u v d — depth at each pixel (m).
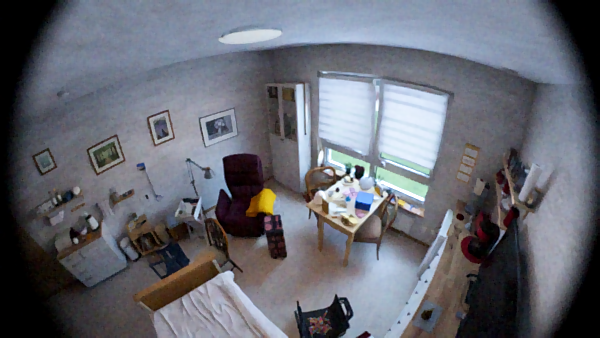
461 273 1.185
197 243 2.801
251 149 3.785
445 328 0.827
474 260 1.249
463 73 1.478
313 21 0.920
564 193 0.420
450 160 1.974
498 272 0.727
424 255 2.461
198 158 3.035
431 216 2.400
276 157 3.960
